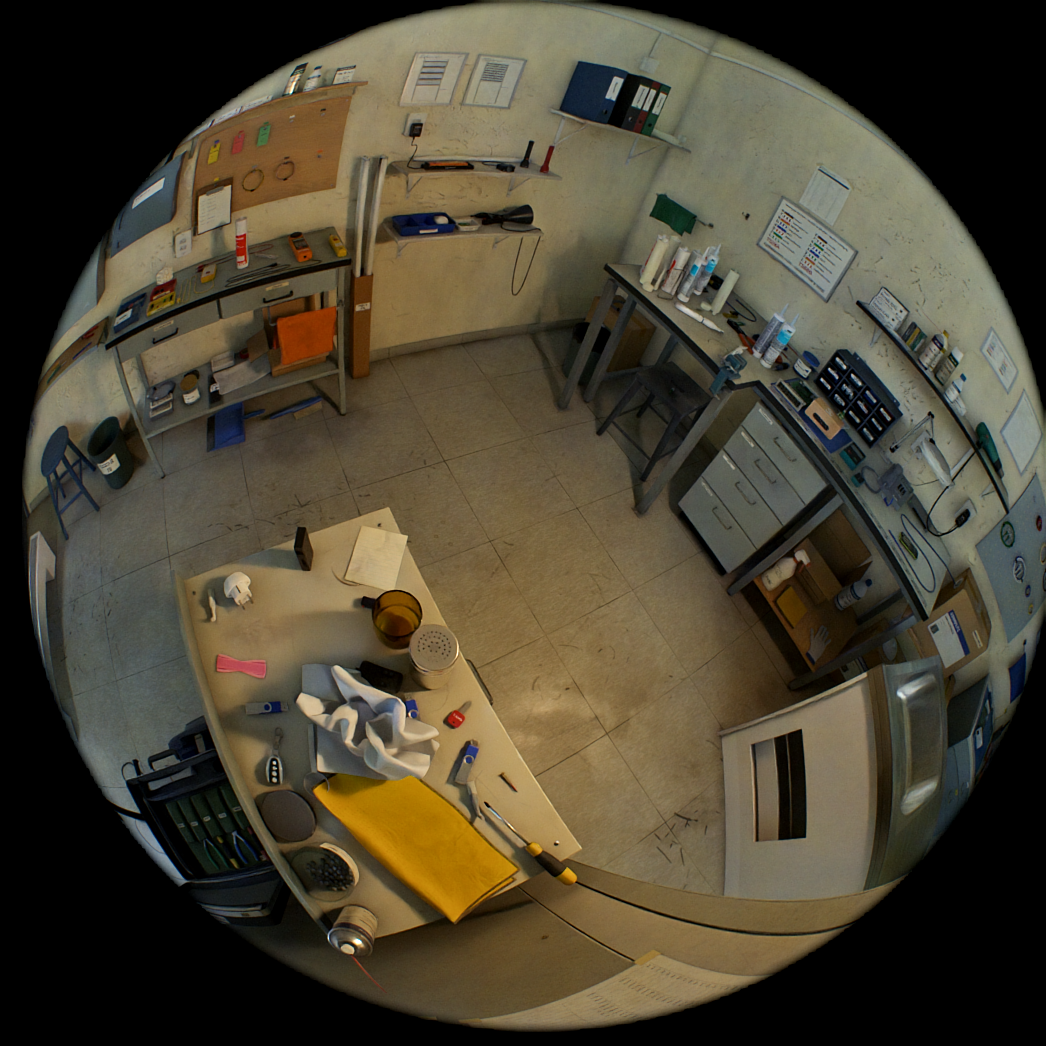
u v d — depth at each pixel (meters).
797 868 0.983
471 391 2.410
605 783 1.499
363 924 0.370
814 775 1.123
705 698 1.781
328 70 0.809
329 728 0.558
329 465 1.943
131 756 0.962
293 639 0.673
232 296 1.248
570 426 2.446
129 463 1.546
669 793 1.517
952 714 1.293
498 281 2.365
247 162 1.024
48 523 1.215
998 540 1.145
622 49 1.190
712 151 1.732
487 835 0.583
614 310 2.592
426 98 1.209
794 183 1.469
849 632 1.909
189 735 0.858
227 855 0.662
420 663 0.593
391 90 1.094
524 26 0.936
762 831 1.311
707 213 1.980
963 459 1.273
